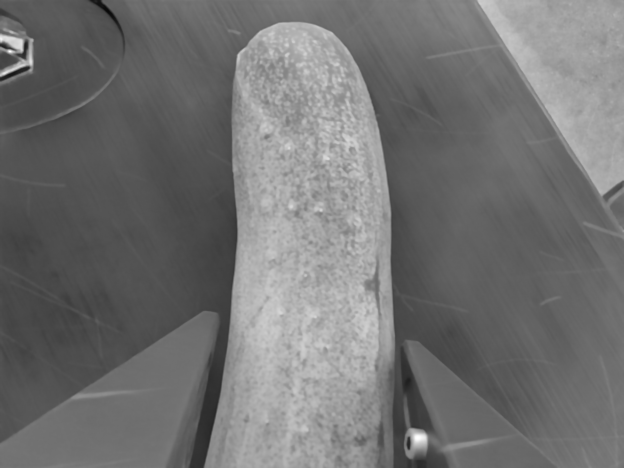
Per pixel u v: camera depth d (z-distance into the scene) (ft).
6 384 0.448
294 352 0.331
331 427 0.318
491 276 0.479
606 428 0.463
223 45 0.501
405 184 0.488
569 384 0.467
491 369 0.466
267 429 0.319
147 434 0.242
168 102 0.490
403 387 0.363
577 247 0.486
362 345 0.342
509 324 0.473
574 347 0.472
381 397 0.343
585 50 4.306
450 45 0.510
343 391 0.327
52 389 0.449
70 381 0.451
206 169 0.482
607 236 0.488
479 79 0.506
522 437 0.294
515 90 0.506
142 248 0.470
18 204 0.471
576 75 4.270
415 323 0.470
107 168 0.479
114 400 0.261
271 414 0.322
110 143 0.482
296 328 0.336
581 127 4.207
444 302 0.473
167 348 0.315
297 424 0.316
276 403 0.324
